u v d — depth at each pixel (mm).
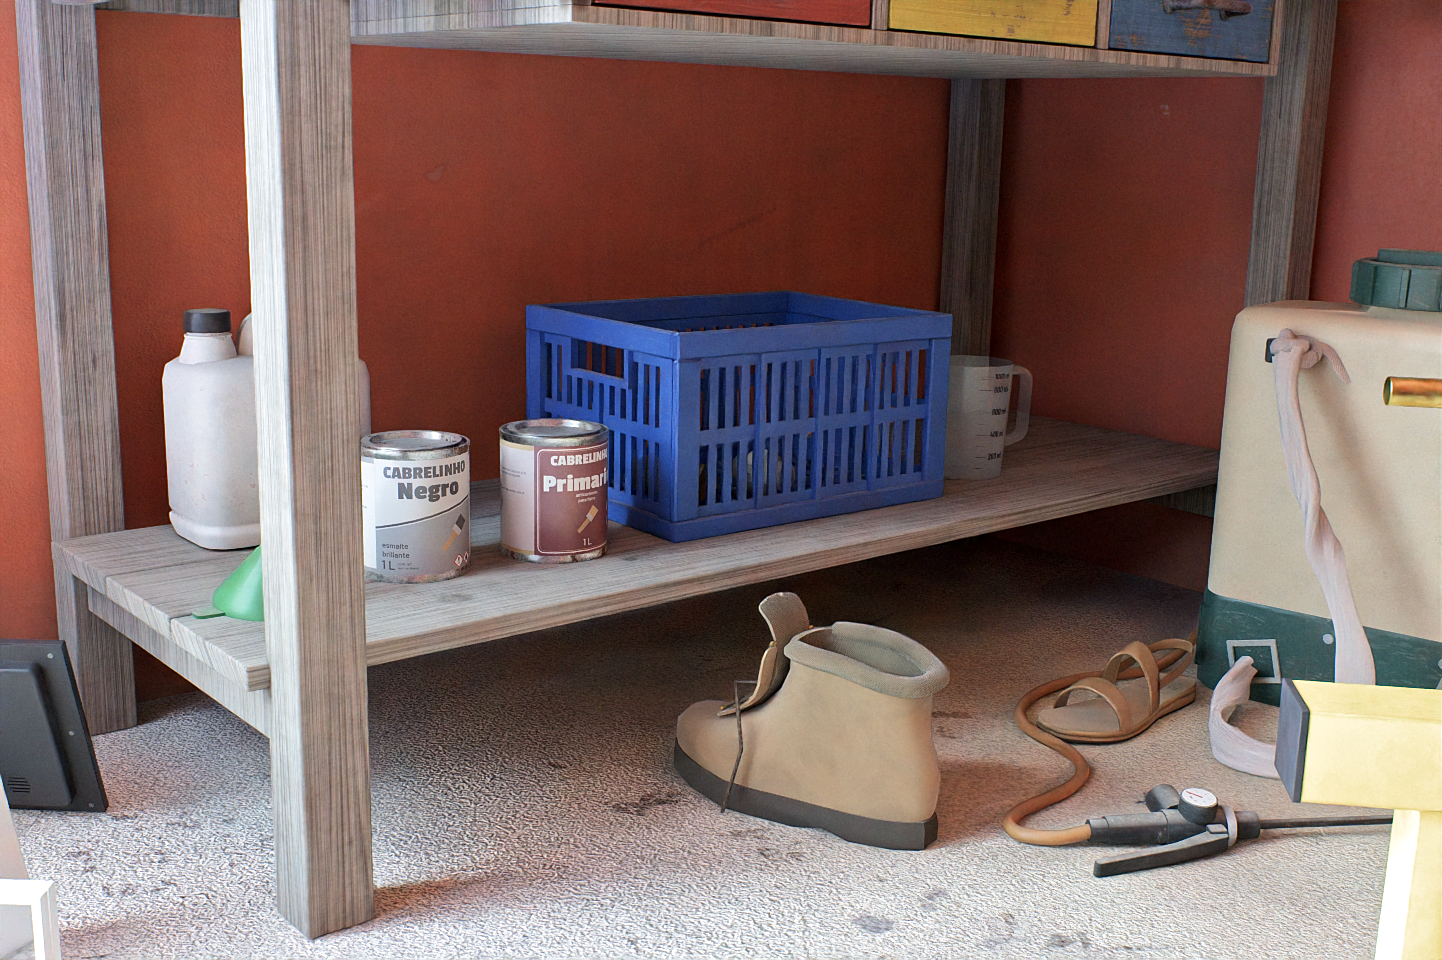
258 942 1264
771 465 1720
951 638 2076
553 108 1985
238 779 1576
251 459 1563
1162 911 1352
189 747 1653
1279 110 2007
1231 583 1857
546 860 1419
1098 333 2398
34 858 1395
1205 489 2178
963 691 1878
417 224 1892
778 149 2236
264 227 1165
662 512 1660
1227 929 1323
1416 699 846
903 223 2426
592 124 2027
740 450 1689
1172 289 2289
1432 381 801
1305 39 1968
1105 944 1294
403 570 1480
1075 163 2392
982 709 1821
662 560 1584
